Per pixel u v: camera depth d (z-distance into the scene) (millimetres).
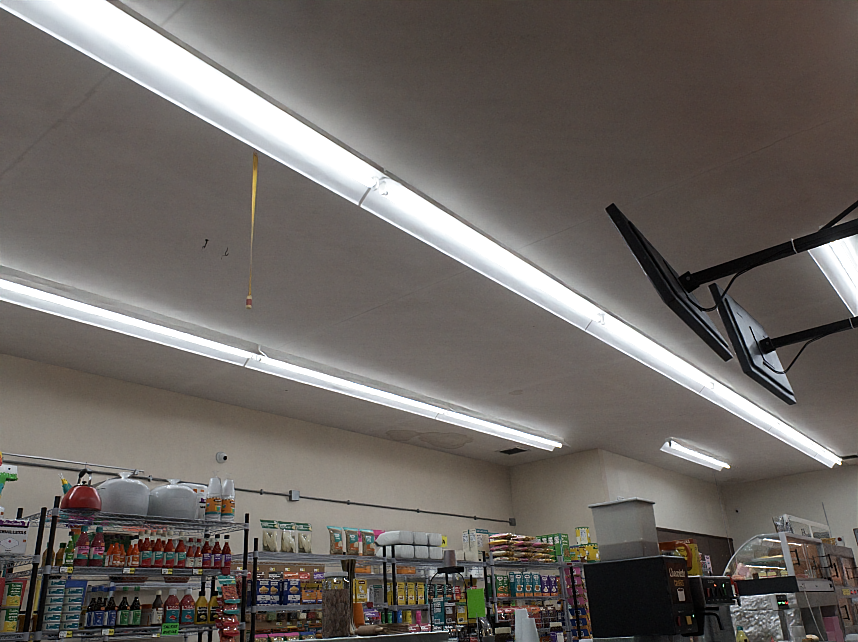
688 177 3821
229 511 4433
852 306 5354
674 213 4159
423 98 3126
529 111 3248
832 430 9730
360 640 2869
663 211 4131
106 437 5970
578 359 6426
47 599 3500
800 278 5098
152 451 6259
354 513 7949
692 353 6457
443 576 8341
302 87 3019
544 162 3618
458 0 2646
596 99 3199
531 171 3684
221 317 5132
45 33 2675
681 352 6414
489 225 4161
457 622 3584
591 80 3084
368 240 4239
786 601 5017
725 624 3826
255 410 7278
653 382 7205
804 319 5843
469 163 3588
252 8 2625
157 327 4994
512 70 2999
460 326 5550
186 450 6525
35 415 5573
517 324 5580
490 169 3647
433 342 5830
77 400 5868
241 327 5318
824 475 12570
